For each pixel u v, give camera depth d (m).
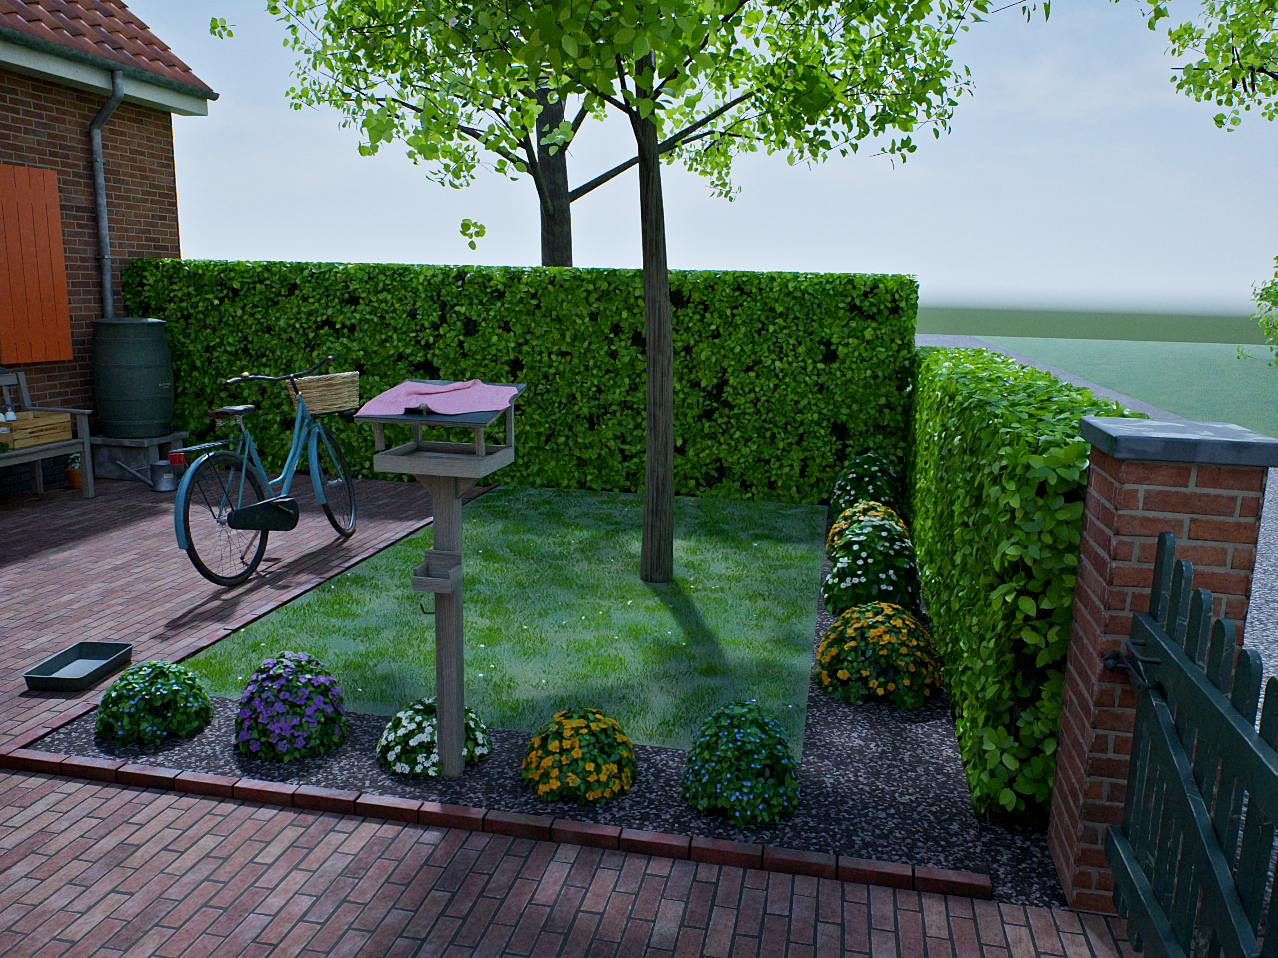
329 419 8.184
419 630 4.613
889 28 5.514
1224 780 1.923
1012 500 2.890
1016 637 2.953
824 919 2.614
